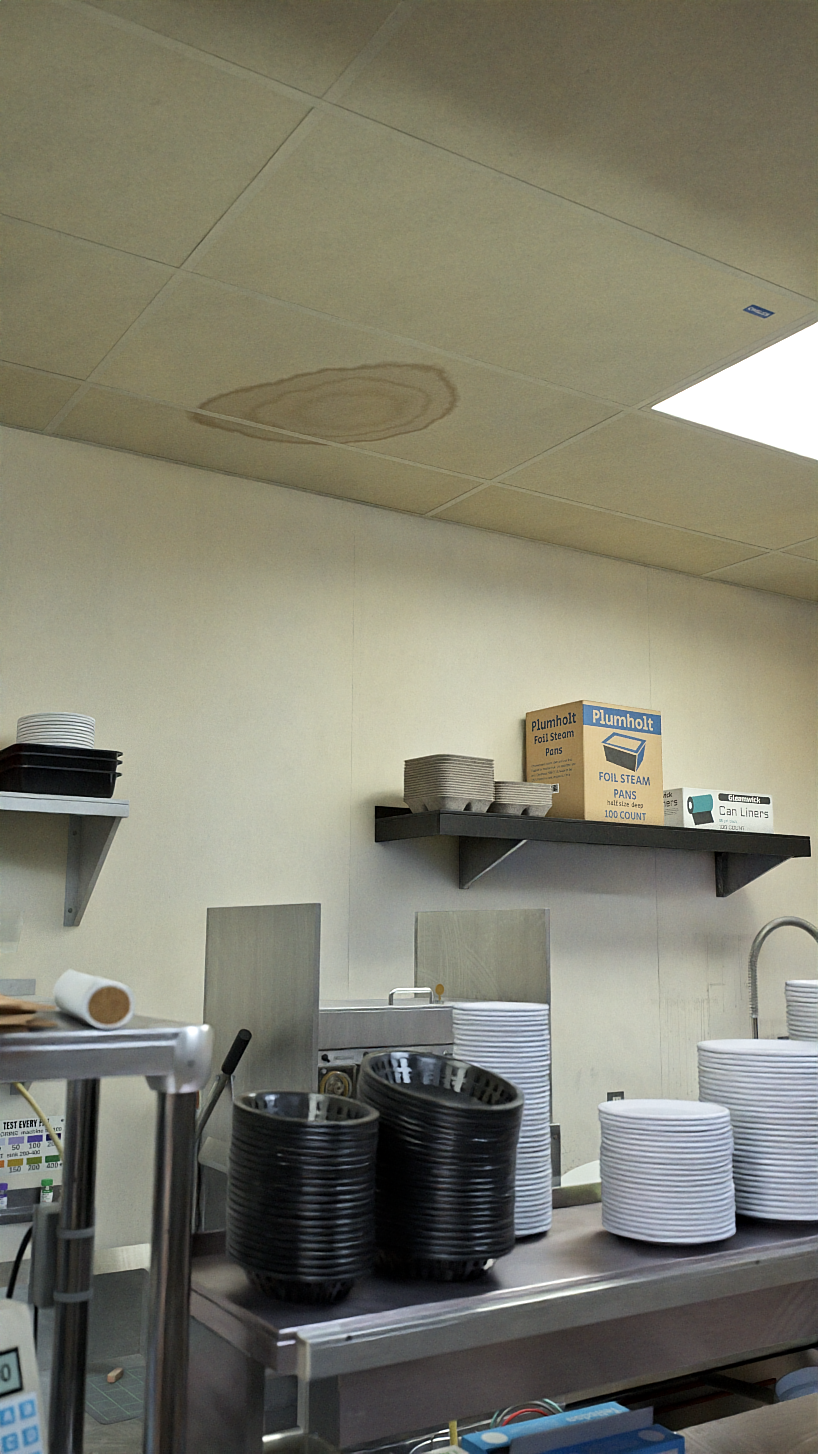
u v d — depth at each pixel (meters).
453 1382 1.373
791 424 3.249
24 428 3.299
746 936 4.479
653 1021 4.186
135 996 3.252
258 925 2.809
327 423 3.258
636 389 3.044
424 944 3.327
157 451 3.456
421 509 3.911
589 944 4.087
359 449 3.426
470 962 3.139
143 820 3.333
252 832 3.499
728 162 2.155
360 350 2.853
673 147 2.116
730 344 2.811
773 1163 1.757
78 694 3.289
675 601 4.535
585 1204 1.900
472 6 1.799
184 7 1.804
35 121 2.060
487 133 2.082
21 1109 3.058
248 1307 1.358
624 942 4.169
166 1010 3.291
